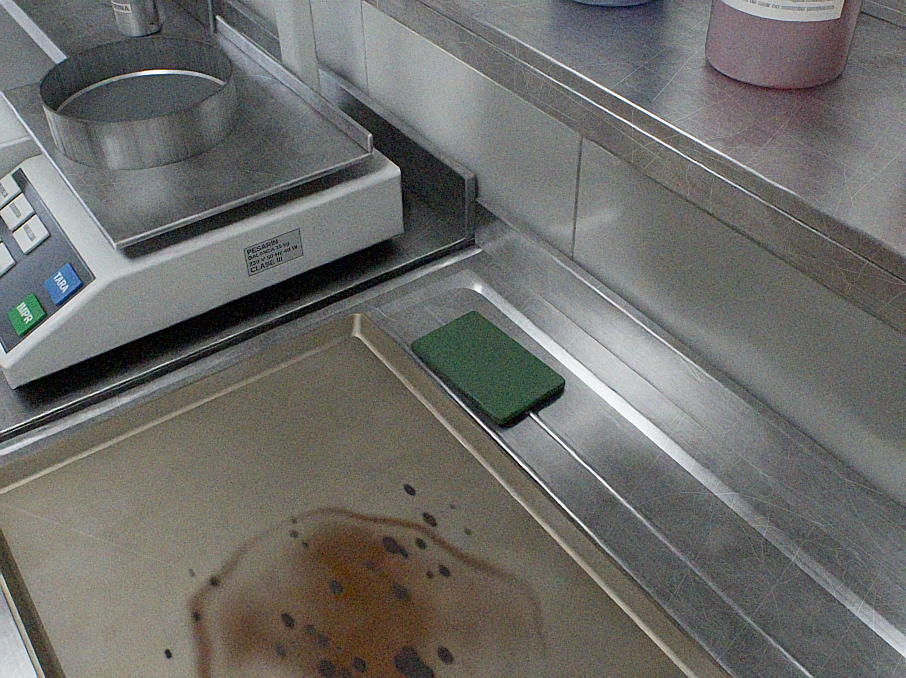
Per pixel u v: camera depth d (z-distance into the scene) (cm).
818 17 49.9
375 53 117.0
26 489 84.7
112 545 80.0
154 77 113.3
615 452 87.3
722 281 81.5
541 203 99.6
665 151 51.3
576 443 88.2
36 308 92.3
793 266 74.3
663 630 72.2
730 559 78.4
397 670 71.0
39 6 165.7
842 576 76.3
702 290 84.0
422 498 83.2
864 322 70.5
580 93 55.4
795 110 51.2
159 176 99.1
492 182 106.1
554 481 84.9
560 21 60.2
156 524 81.6
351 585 76.6
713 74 54.4
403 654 71.9
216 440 88.7
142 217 93.5
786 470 81.2
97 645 73.1
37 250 97.8
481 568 77.6
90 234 96.8
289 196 101.4
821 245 45.0
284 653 72.3
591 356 96.1
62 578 77.7
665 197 83.3
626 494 83.7
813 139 48.9
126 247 95.0
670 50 56.9
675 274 86.2
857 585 75.6
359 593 76.0
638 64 55.6
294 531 80.6
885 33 58.1
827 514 79.1
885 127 49.6
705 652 69.8
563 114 57.4
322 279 106.7
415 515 81.8
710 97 52.4
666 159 51.5
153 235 92.0
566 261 97.8
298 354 96.9
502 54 60.2
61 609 75.5
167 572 77.9
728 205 49.0
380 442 88.2
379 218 106.7
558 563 77.9
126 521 81.9
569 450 87.3
